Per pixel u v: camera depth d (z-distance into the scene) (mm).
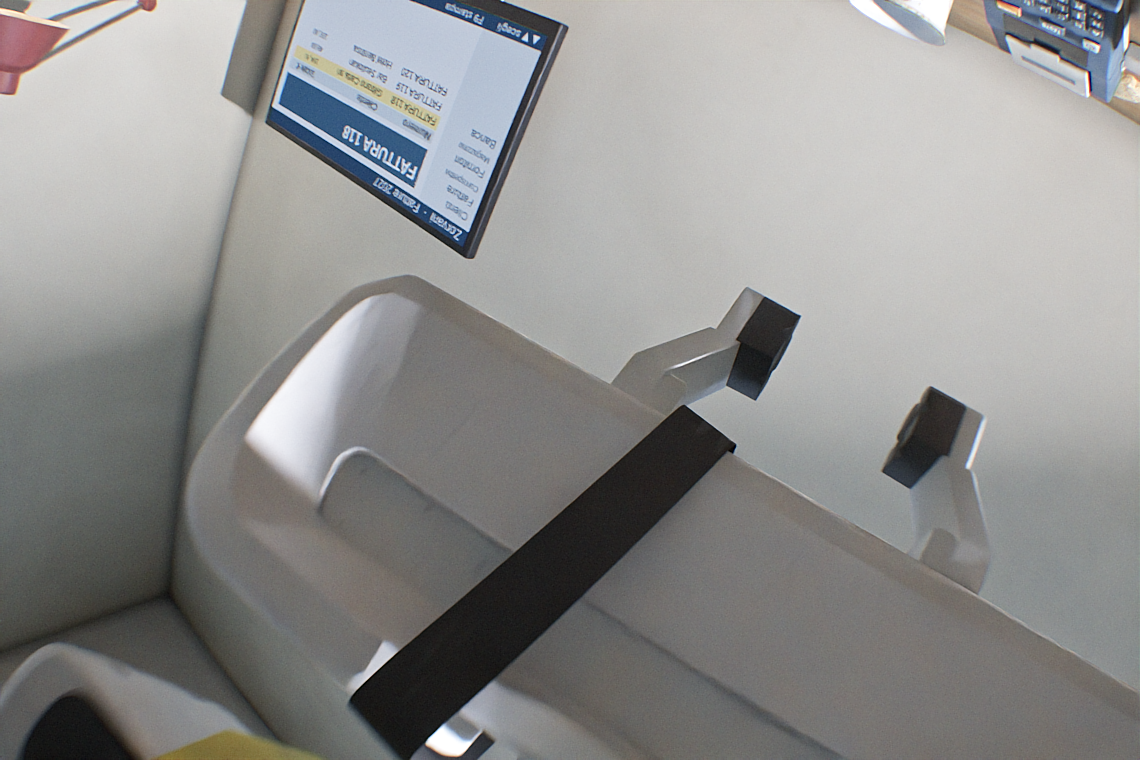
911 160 720
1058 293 653
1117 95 509
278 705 1710
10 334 1193
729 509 122
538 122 986
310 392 133
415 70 910
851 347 795
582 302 993
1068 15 377
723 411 900
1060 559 684
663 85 871
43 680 91
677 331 919
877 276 765
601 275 969
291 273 1362
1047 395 675
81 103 1069
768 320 156
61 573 1610
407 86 923
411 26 903
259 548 109
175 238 1400
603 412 133
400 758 92
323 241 1291
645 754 101
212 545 110
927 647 108
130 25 1055
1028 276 669
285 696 1676
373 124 969
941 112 691
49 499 1471
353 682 97
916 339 750
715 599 114
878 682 105
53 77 999
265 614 105
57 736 86
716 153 849
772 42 783
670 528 121
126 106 1144
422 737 92
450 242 920
